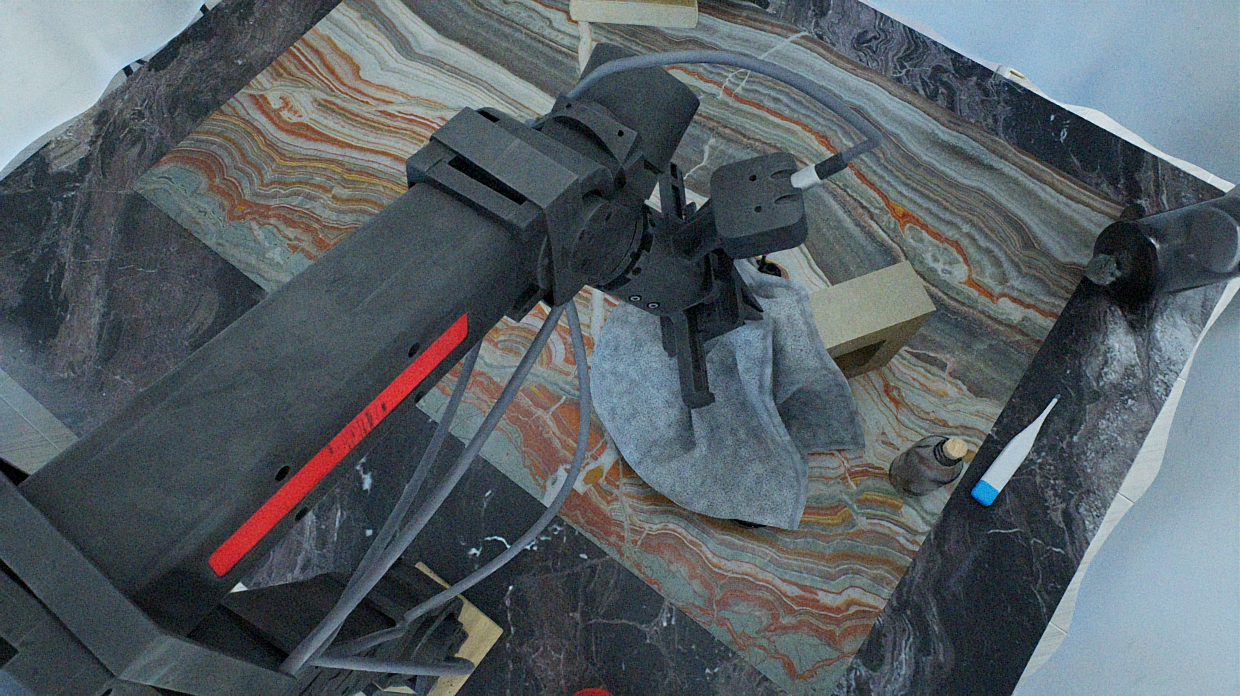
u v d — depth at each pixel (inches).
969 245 28.70
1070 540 24.88
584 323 27.64
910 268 23.01
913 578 24.48
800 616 24.00
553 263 12.66
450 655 20.73
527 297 13.14
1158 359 27.12
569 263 12.75
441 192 11.77
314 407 9.29
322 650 11.04
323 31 32.57
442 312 10.65
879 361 25.99
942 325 27.54
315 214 29.34
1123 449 25.96
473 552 24.84
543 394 26.68
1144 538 22.67
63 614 7.23
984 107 31.07
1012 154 30.14
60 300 28.18
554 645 23.82
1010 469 25.33
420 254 10.96
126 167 30.25
